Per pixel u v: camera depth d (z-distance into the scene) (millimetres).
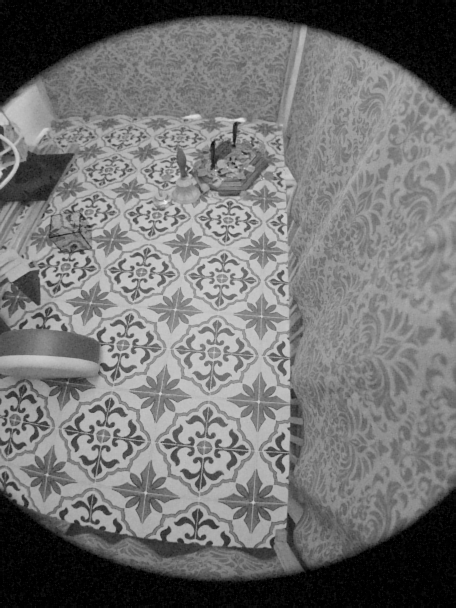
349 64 359
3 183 405
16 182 721
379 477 232
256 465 472
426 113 196
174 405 516
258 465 472
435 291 188
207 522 426
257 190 777
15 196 708
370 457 258
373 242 309
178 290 626
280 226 719
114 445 479
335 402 355
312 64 543
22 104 1126
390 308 248
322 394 395
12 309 593
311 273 504
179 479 458
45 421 491
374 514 209
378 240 299
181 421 503
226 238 696
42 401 507
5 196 709
